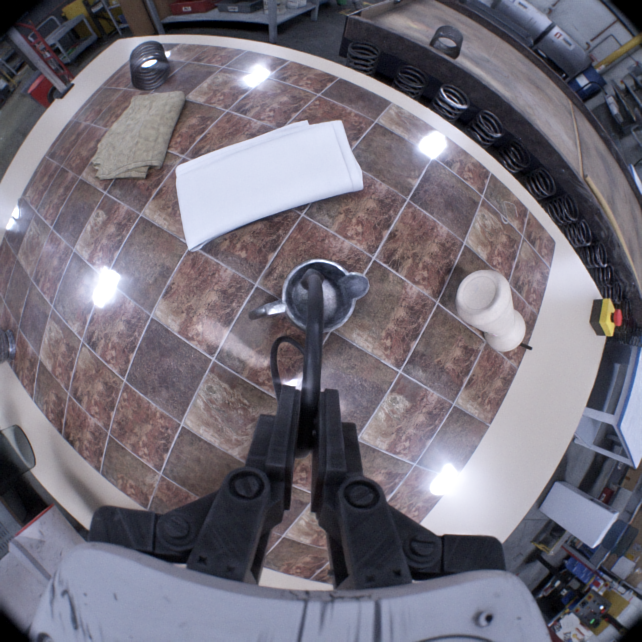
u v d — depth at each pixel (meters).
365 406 0.329
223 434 0.310
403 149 0.332
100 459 0.285
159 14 0.692
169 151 0.293
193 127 0.296
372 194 0.327
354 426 0.086
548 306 0.368
